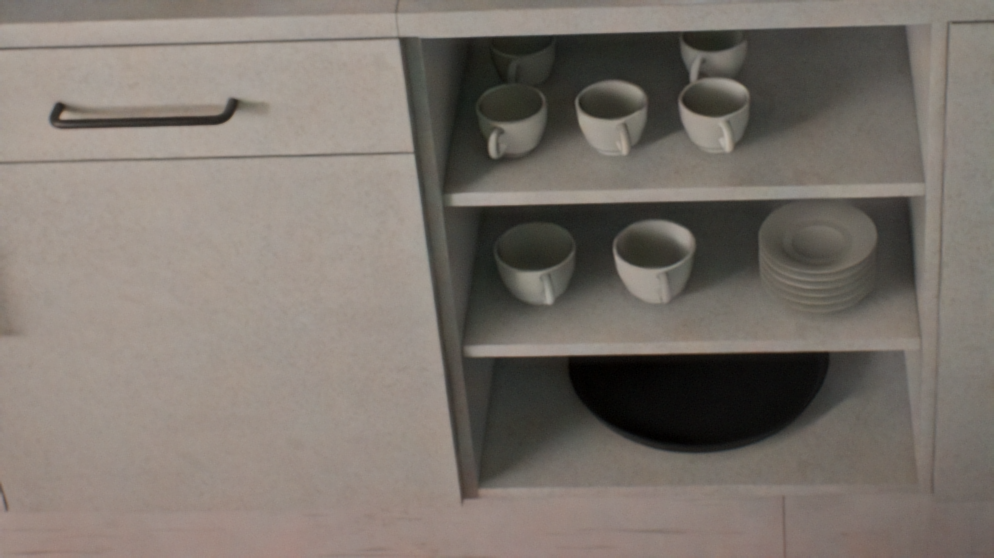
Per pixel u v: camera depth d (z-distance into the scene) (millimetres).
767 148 2548
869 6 2299
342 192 2481
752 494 2744
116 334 2620
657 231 2718
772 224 2678
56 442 2726
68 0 2401
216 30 2358
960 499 2704
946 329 2551
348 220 2504
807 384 2877
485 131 2540
